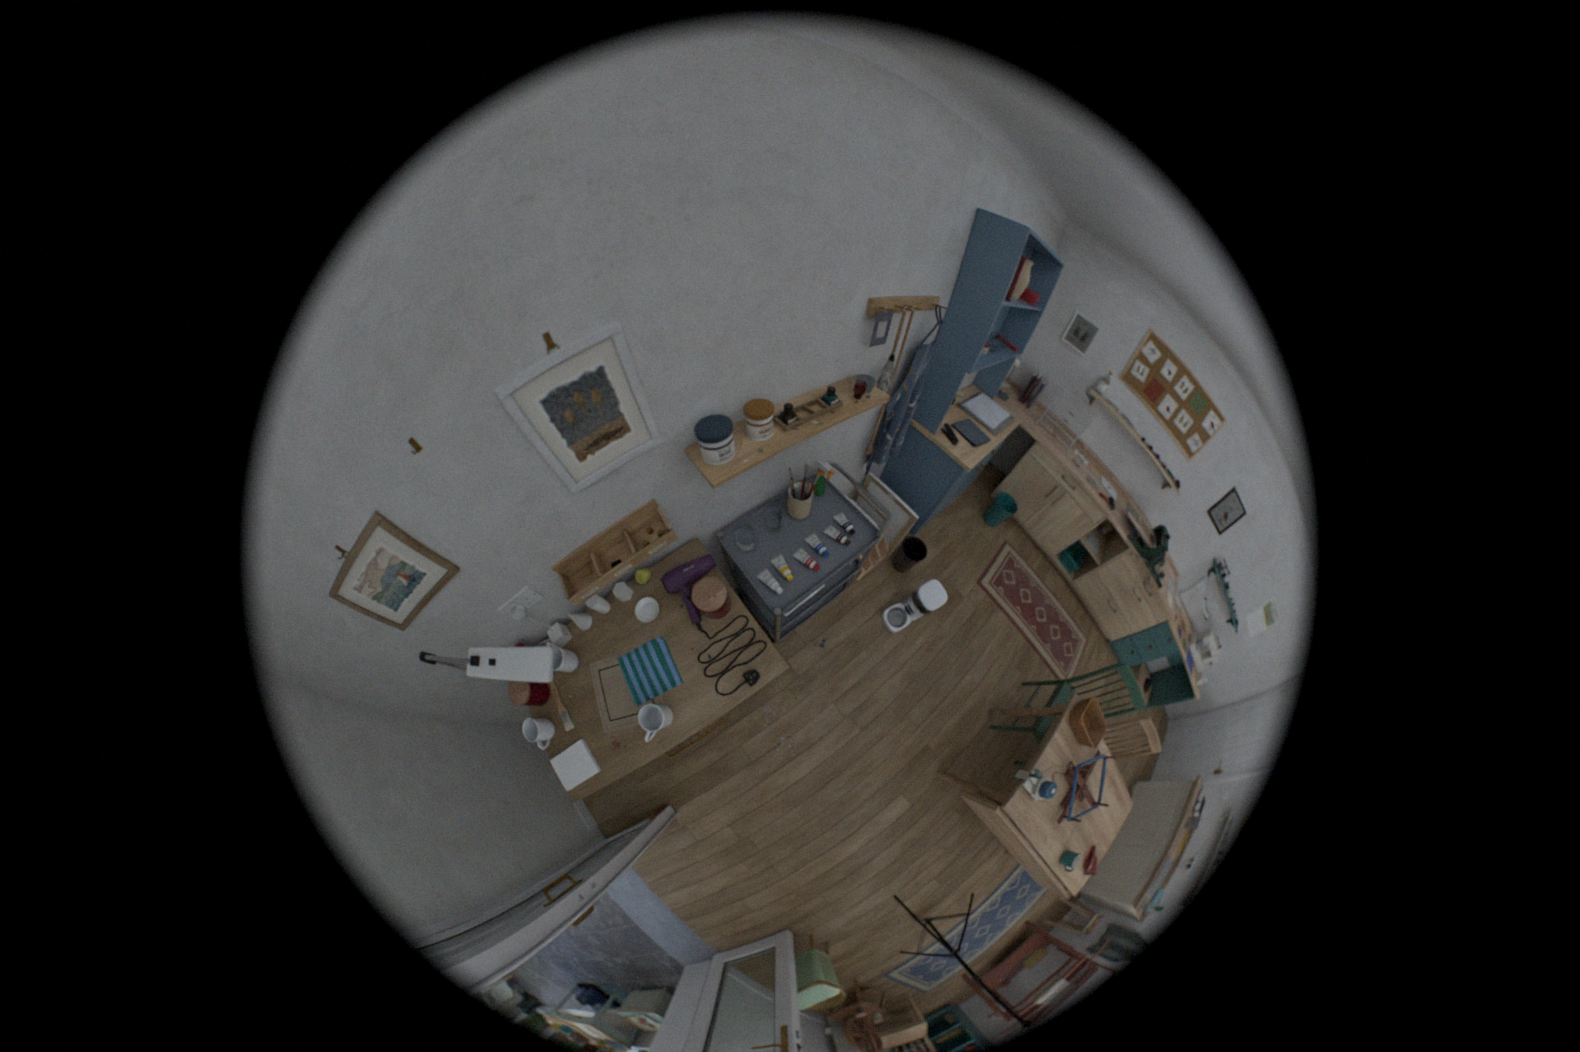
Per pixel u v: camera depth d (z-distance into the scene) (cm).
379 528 23.7
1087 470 143.2
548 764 119.5
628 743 74.8
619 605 95.8
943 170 29.6
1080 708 78.6
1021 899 68.6
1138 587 118.5
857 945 74.4
